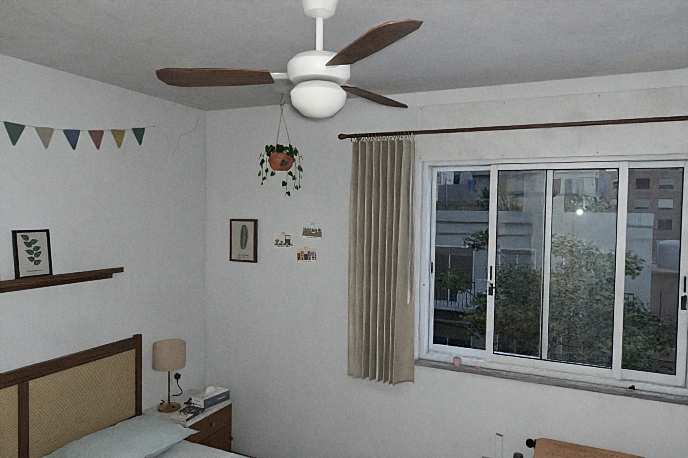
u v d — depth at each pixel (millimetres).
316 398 3316
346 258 3197
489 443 2849
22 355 2479
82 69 2589
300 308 3350
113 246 2947
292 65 1612
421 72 2548
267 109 3419
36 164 2515
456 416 2925
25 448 2448
